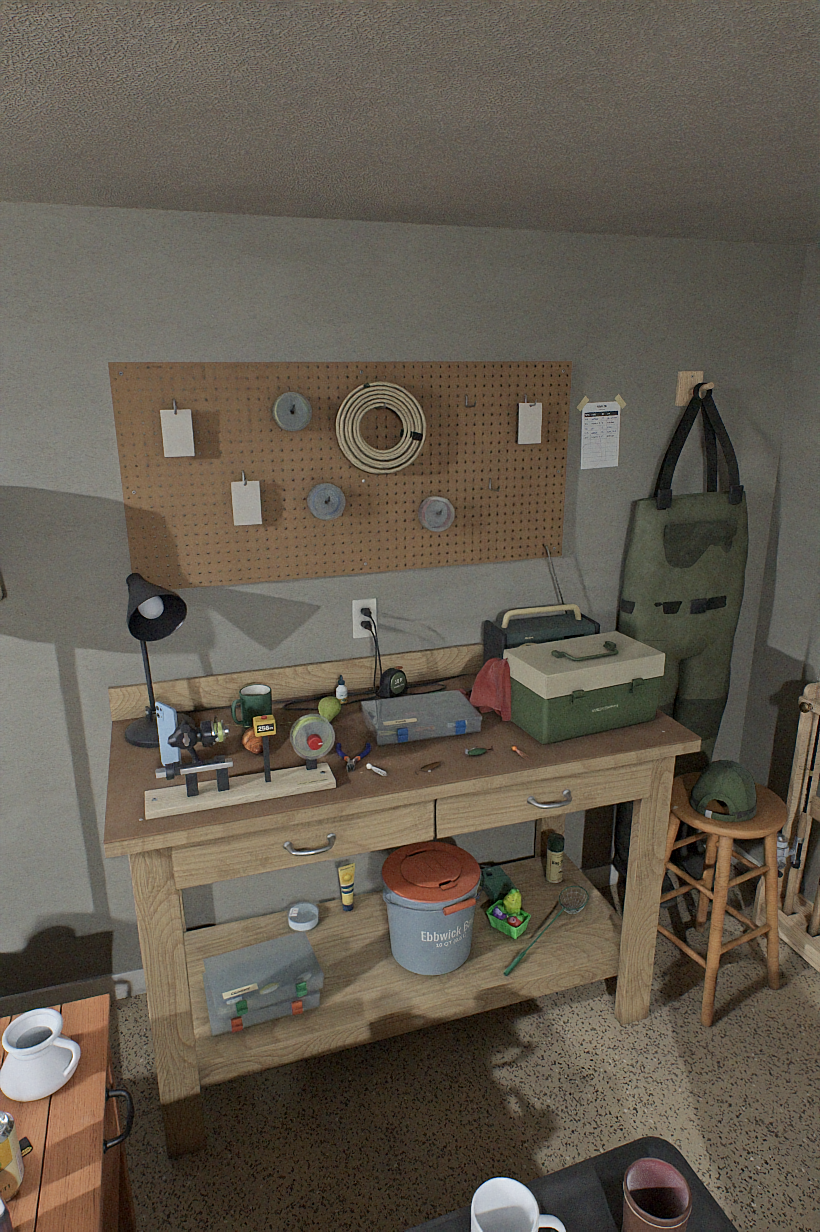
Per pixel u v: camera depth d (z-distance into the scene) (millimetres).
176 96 1048
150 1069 2102
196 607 2093
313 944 2240
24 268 1757
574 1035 2204
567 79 990
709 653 2522
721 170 1458
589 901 2415
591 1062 2118
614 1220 1041
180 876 1641
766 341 2421
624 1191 989
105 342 1849
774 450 2546
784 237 2233
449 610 2335
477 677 2080
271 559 2095
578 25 833
